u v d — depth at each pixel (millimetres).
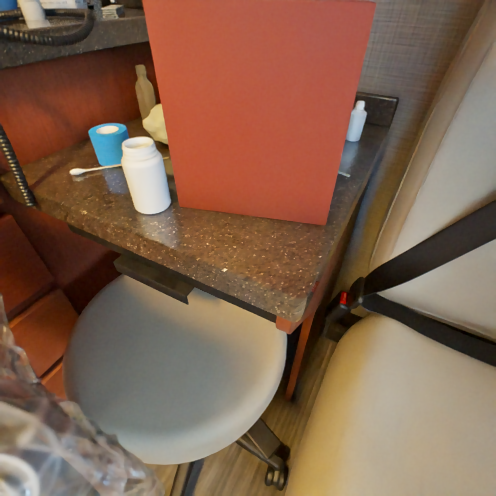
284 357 479
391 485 380
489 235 413
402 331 529
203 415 396
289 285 293
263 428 536
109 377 432
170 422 390
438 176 423
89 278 678
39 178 445
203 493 739
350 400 433
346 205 399
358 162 495
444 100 399
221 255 324
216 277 324
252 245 336
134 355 457
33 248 518
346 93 263
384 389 453
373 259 556
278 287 291
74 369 441
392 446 412
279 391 926
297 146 304
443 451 418
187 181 362
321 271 326
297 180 331
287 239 345
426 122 436
